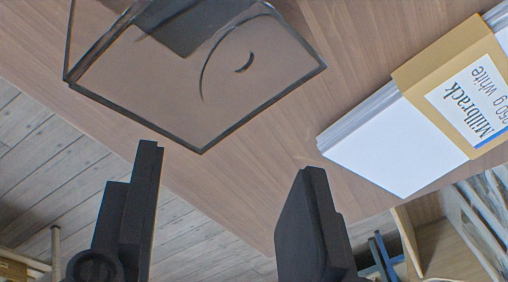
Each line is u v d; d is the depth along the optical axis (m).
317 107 0.308
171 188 0.353
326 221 0.112
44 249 1.943
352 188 0.428
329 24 0.239
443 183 0.462
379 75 0.290
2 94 1.104
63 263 2.111
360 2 0.228
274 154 0.348
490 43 0.249
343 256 0.106
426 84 0.278
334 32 0.246
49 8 0.179
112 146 0.288
